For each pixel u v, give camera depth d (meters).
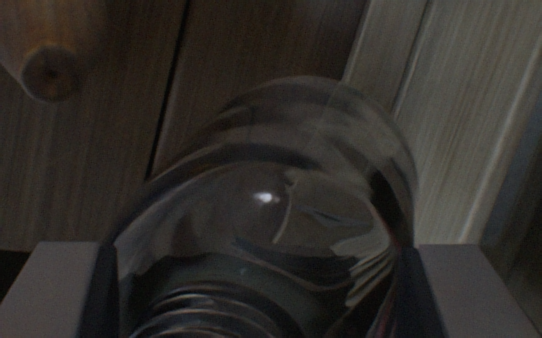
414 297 0.110
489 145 0.332
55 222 0.403
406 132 0.390
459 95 0.354
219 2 0.374
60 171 0.393
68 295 0.107
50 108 0.380
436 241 0.357
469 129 0.345
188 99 0.390
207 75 0.387
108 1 0.365
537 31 0.313
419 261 0.116
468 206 0.340
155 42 0.376
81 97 0.380
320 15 0.385
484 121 0.337
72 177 0.395
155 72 0.382
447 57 0.366
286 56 0.390
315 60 0.394
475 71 0.346
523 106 0.322
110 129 0.389
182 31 0.381
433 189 0.364
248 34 0.383
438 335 0.103
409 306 0.113
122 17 0.369
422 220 0.369
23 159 0.387
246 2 0.377
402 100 0.398
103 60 0.375
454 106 0.357
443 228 0.354
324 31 0.389
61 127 0.384
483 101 0.339
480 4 0.348
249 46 0.385
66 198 0.399
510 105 0.323
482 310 0.106
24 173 0.390
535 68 0.316
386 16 0.384
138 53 0.377
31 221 0.400
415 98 0.386
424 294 0.110
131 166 0.398
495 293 0.109
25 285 0.109
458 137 0.352
